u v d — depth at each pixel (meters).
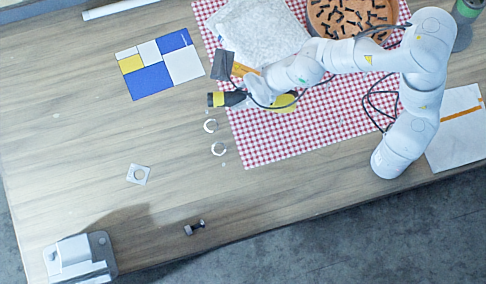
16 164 2.197
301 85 1.846
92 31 2.303
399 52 1.554
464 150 2.238
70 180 2.189
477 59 2.315
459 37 2.317
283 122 2.248
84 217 2.164
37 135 2.219
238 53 2.259
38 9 2.281
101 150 2.214
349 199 2.198
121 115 2.241
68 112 2.239
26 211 2.164
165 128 2.235
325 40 1.763
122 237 2.153
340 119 2.255
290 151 2.227
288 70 1.814
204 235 2.161
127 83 2.265
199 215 2.175
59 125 2.229
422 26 1.532
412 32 1.538
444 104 2.271
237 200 2.188
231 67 1.919
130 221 2.165
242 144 2.229
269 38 2.278
